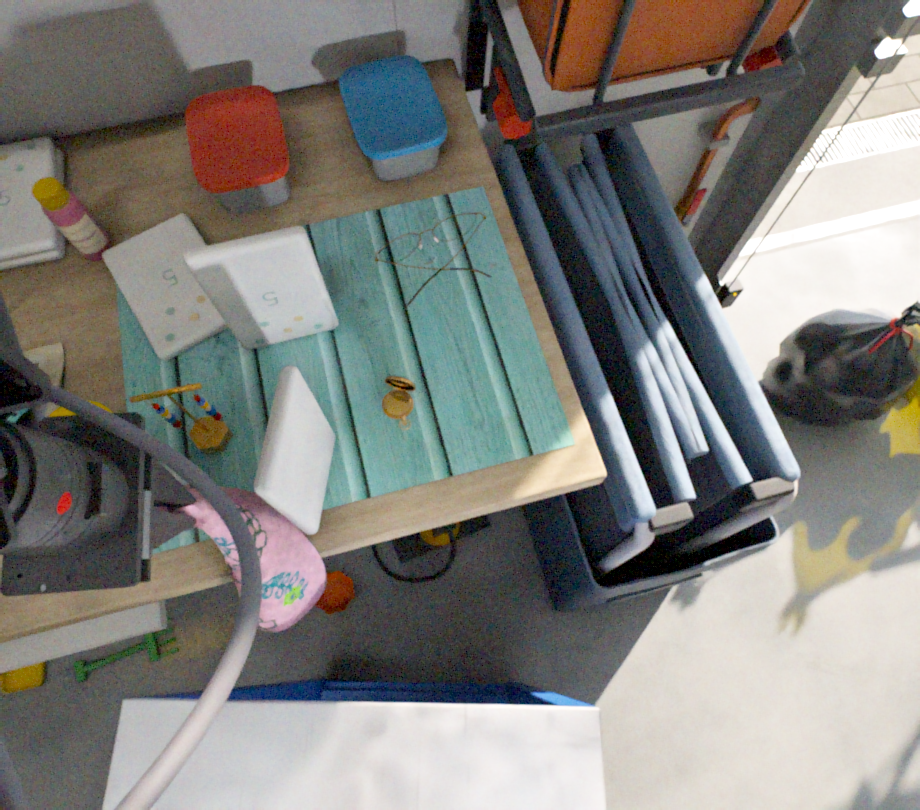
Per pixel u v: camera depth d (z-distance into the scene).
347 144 0.818
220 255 0.555
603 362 0.980
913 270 1.686
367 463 0.660
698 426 0.792
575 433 0.672
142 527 0.369
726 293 1.449
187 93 0.823
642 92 1.029
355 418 0.678
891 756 1.271
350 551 1.423
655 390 0.807
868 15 0.911
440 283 0.739
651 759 1.271
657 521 0.746
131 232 0.769
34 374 0.287
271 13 0.758
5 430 0.278
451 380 0.694
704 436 0.823
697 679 1.324
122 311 0.727
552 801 0.521
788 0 0.651
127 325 0.721
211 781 0.528
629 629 1.361
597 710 0.546
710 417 0.793
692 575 1.094
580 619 1.368
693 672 1.329
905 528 1.437
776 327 1.626
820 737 1.284
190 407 0.684
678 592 1.388
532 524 1.330
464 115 0.835
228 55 0.791
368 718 0.544
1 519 0.260
